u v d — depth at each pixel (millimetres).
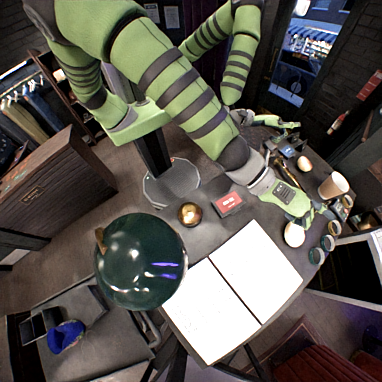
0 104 765
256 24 189
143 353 282
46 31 62
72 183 1011
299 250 368
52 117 1286
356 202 562
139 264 108
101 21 60
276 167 533
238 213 444
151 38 87
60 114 1513
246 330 257
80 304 324
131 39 80
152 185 1283
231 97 337
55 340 211
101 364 242
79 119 1577
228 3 180
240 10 176
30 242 998
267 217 432
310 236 385
